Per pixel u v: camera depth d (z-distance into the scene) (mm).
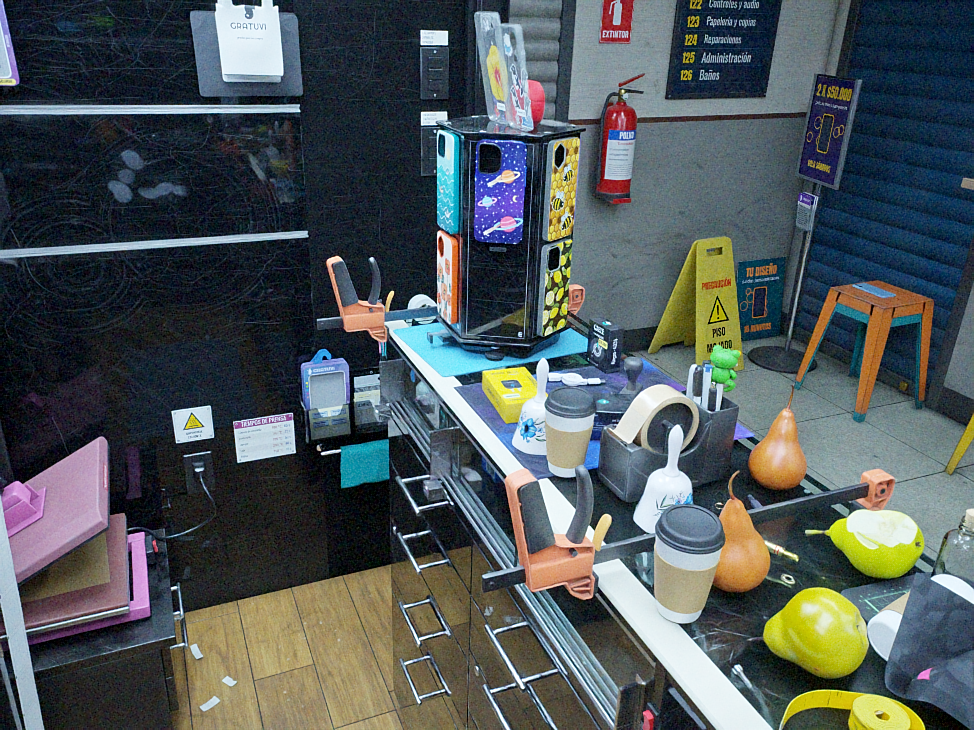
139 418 1996
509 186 1256
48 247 1775
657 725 811
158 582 1913
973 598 766
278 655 2121
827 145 3575
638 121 3574
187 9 1705
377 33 1867
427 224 2093
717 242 3733
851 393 3699
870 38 3629
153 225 1839
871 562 858
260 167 1880
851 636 718
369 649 2149
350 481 2238
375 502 2363
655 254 3887
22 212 1731
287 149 1887
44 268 1787
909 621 745
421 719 1715
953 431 3390
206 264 1916
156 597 1866
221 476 2141
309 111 1874
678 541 765
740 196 3951
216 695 1998
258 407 2106
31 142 1689
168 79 1740
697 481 1040
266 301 2006
